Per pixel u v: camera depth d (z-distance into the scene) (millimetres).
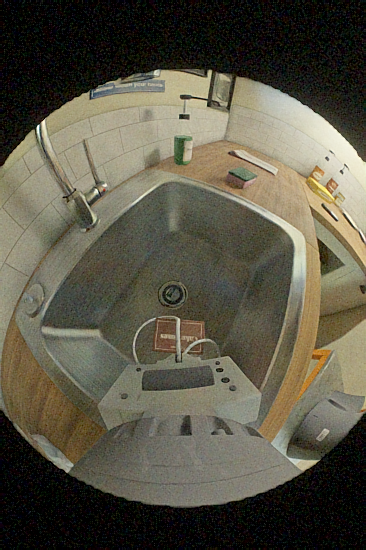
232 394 78
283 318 180
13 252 117
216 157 383
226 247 403
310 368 683
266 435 109
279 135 365
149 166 318
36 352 127
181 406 61
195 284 381
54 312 176
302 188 393
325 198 397
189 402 65
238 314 355
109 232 227
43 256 189
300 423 161
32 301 148
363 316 392
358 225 410
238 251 390
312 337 167
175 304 358
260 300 282
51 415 93
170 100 153
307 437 107
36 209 129
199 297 369
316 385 199
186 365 132
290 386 139
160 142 275
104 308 320
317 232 415
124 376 110
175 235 440
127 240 288
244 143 543
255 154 495
